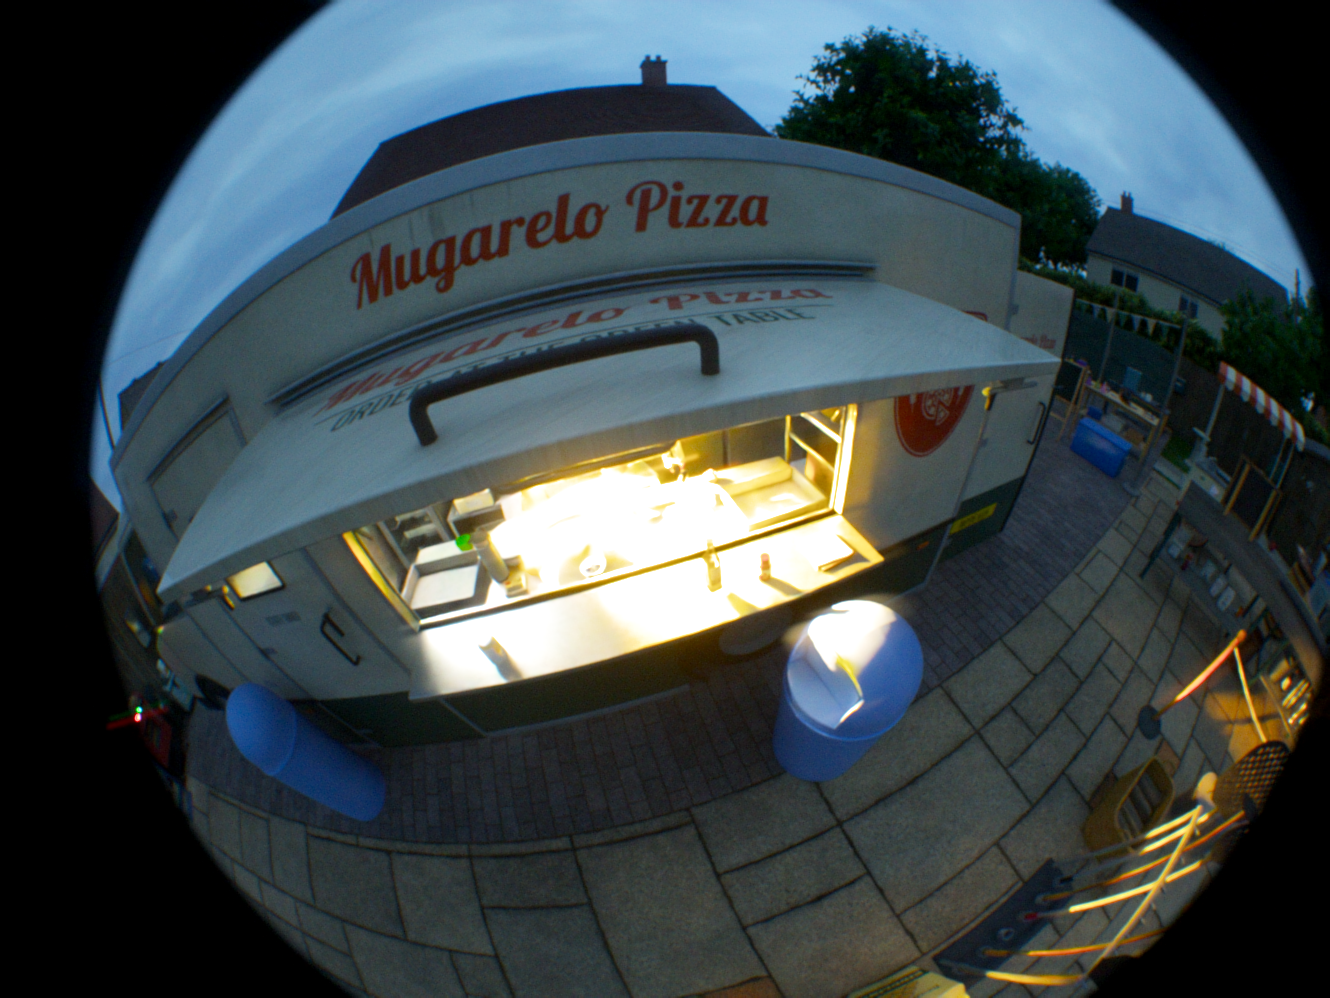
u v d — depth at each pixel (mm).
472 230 591
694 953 746
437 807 1181
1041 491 3127
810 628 1138
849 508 1548
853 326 538
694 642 1741
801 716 1086
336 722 1136
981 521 2415
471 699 1378
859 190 828
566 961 627
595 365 421
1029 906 548
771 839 1228
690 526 1652
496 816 1231
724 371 391
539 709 1582
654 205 713
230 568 181
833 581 1248
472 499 2527
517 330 598
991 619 2066
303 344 507
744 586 1256
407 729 1351
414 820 1070
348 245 457
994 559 2491
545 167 570
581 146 568
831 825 1251
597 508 1722
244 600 638
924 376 412
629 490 2227
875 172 798
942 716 1616
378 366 585
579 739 1662
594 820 1300
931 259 1029
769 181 755
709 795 1431
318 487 260
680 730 1724
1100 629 1756
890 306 680
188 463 348
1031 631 1918
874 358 429
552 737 1656
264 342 430
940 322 612
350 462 292
